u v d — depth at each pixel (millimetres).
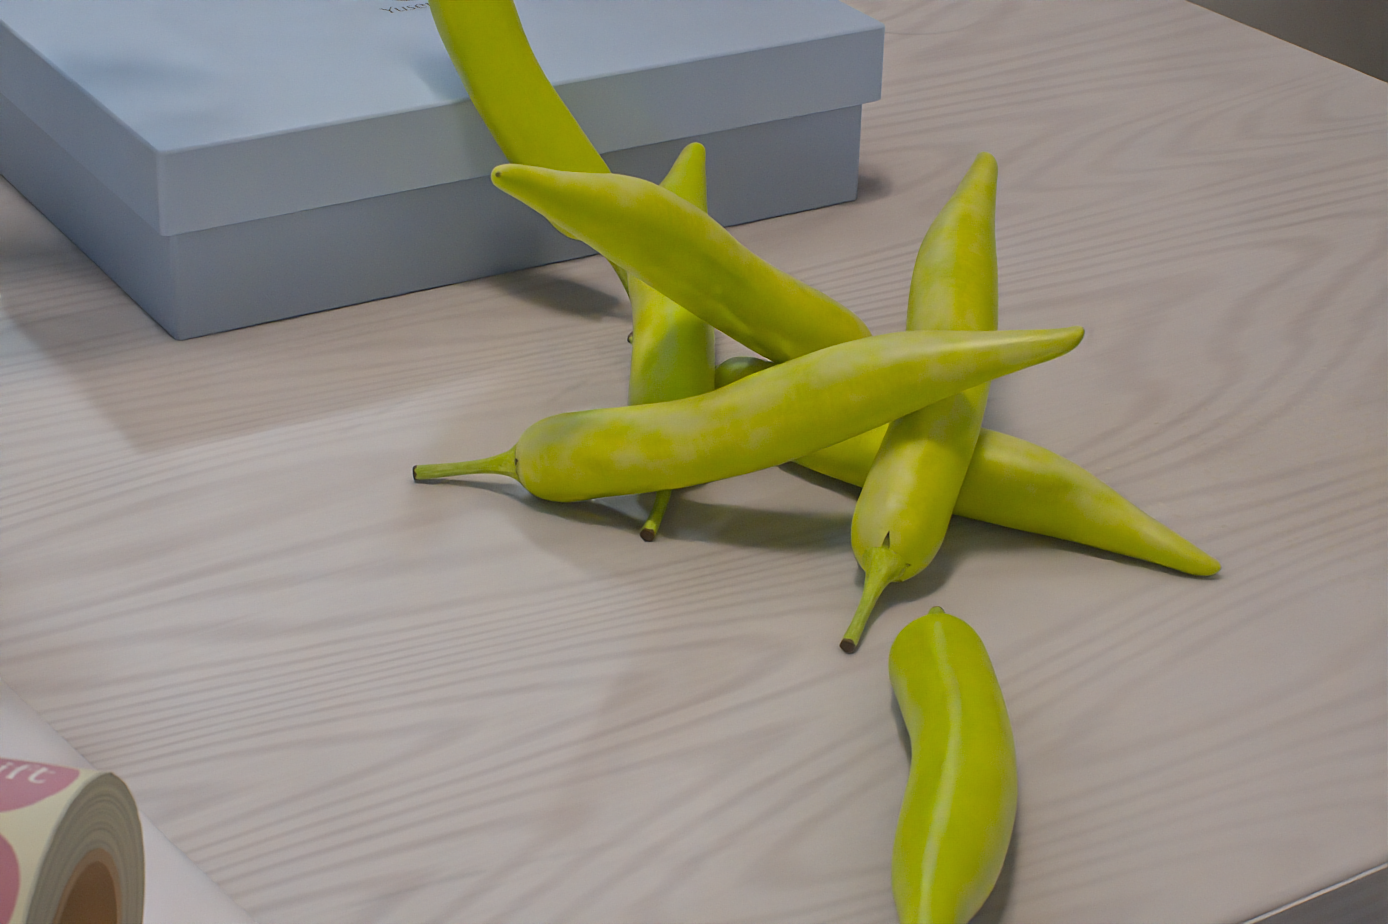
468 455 879
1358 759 746
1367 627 804
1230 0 1711
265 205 933
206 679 765
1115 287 998
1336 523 855
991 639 793
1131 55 1201
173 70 971
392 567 819
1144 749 748
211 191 922
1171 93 1164
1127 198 1068
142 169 921
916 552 802
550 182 795
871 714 759
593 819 714
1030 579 822
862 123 1126
